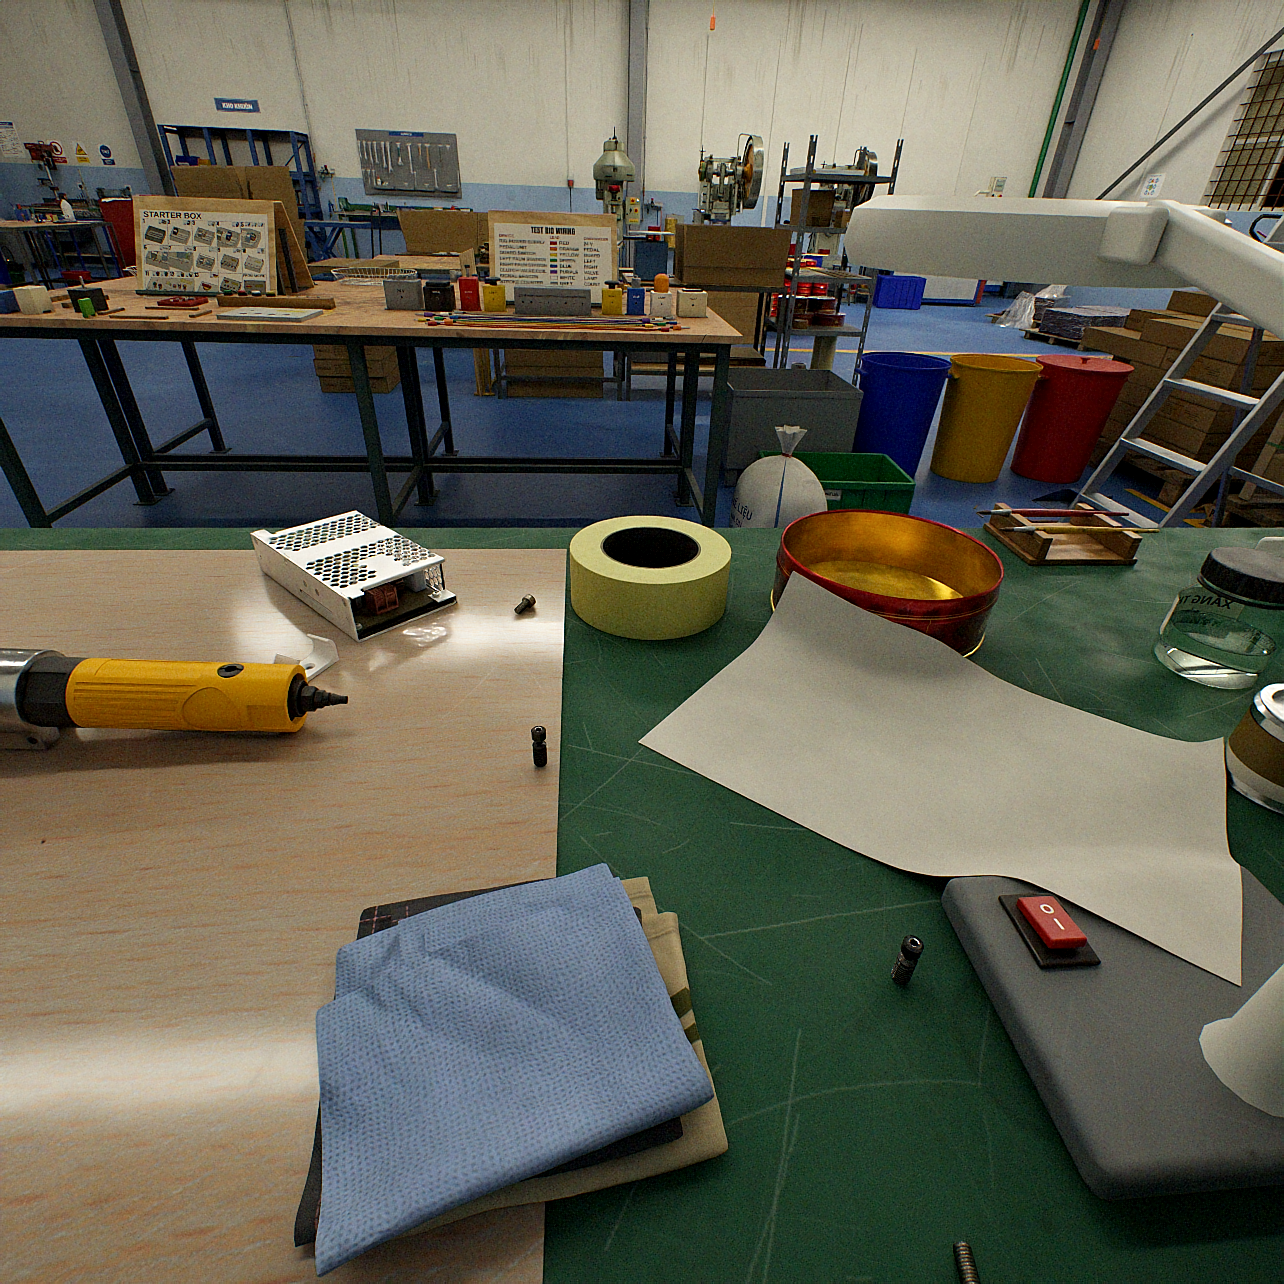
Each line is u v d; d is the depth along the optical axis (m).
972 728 0.443
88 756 0.390
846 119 10.515
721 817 0.372
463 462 3.031
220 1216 0.218
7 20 9.171
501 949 0.285
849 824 0.370
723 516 3.006
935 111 10.552
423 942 0.291
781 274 4.368
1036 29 10.114
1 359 5.084
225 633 0.502
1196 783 0.406
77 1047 0.259
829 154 10.740
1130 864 0.326
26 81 9.514
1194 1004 0.266
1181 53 8.938
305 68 9.681
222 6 9.269
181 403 4.241
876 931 0.316
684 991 0.276
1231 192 8.396
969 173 11.033
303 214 10.601
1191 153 8.816
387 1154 0.222
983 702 0.467
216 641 0.493
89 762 0.386
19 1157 0.229
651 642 0.517
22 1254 0.209
